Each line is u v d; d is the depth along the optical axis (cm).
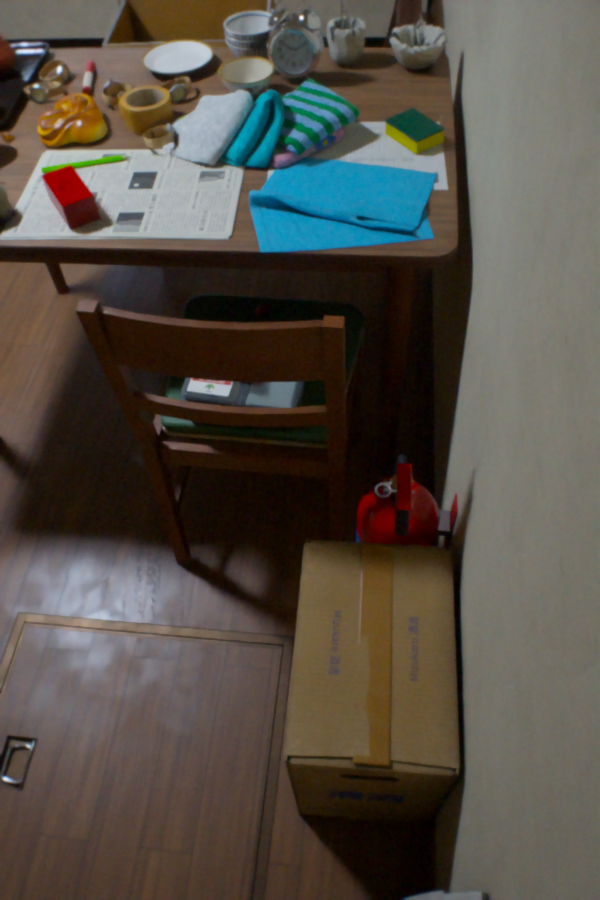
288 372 106.3
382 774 99.8
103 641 155.9
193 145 137.0
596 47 54.1
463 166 144.3
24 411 196.6
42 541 171.6
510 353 83.3
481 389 104.2
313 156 137.3
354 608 111.1
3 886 128.1
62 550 169.9
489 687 83.8
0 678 151.7
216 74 159.2
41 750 142.5
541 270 69.5
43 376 204.2
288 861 129.0
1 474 184.1
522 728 66.0
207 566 165.8
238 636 155.3
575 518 53.5
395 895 125.0
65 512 176.3
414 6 229.8
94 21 311.1
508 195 90.1
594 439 50.1
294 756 98.8
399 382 152.2
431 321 202.0
